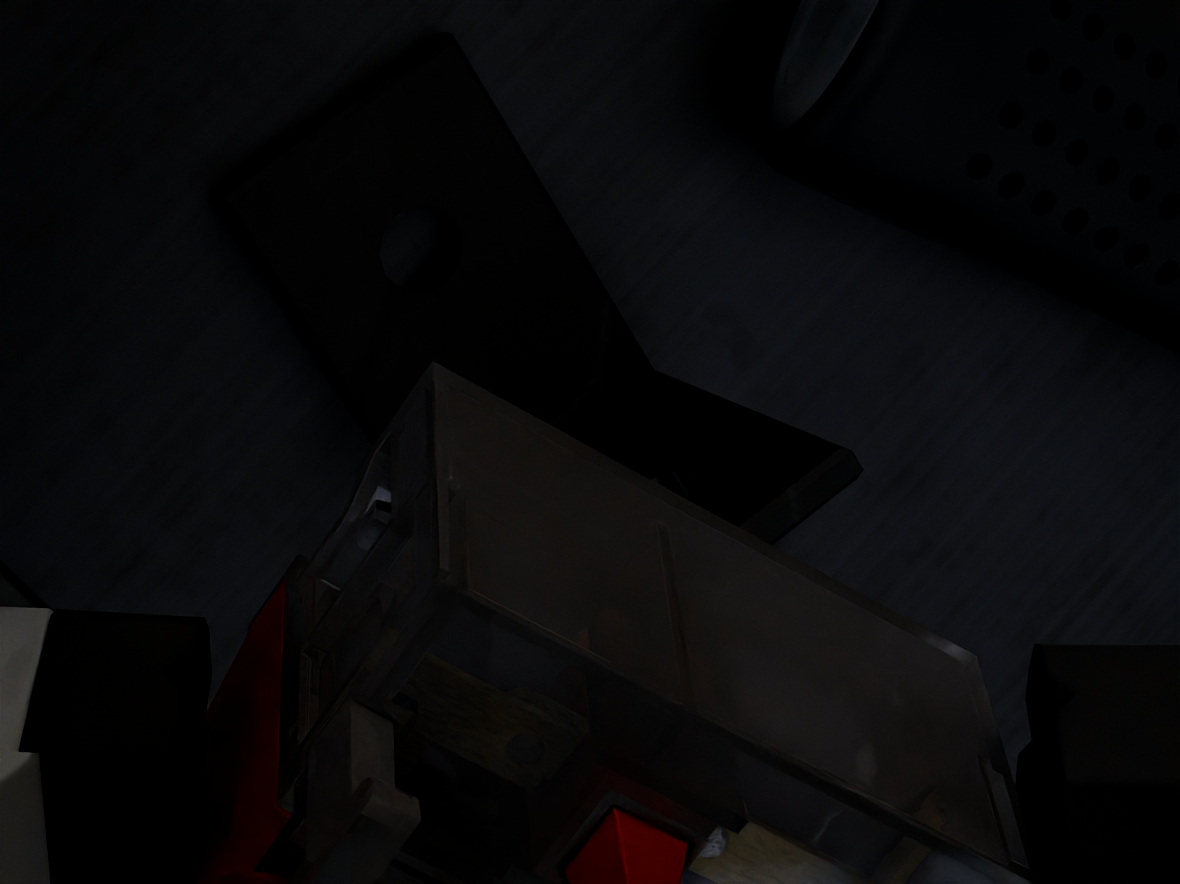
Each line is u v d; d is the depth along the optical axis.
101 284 0.287
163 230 0.289
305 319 0.293
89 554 0.291
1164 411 0.343
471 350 0.302
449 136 0.297
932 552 0.333
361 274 0.295
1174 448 0.345
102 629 0.203
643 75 0.308
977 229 0.310
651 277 0.313
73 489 0.289
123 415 0.290
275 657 0.208
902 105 0.300
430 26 0.297
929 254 0.327
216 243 0.291
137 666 0.200
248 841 0.194
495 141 0.299
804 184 0.318
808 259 0.320
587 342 0.307
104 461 0.290
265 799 0.195
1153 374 0.342
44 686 0.197
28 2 0.279
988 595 0.337
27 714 0.195
